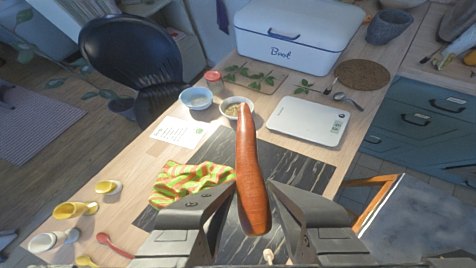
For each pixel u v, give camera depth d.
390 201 0.375
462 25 0.542
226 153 0.441
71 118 1.520
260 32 0.468
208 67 1.774
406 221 0.358
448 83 0.559
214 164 0.423
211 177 0.400
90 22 0.705
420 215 0.363
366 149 1.222
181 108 0.499
